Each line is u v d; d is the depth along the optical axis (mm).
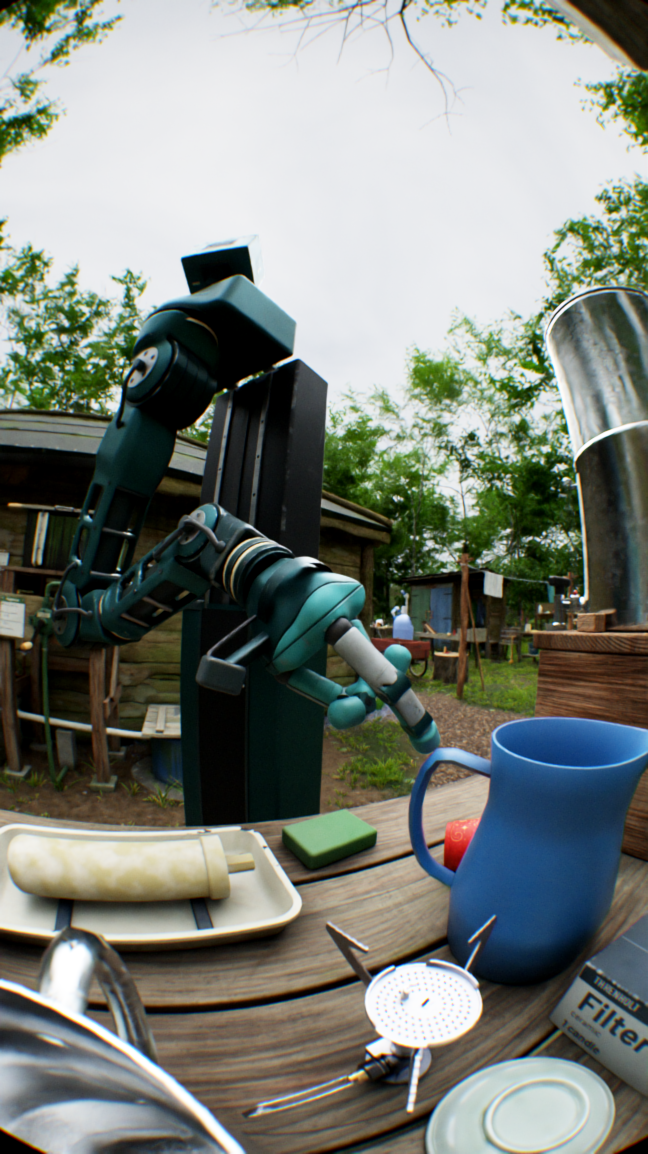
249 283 413
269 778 433
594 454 356
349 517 3392
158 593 358
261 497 506
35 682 1736
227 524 301
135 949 129
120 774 1684
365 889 241
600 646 307
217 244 432
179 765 1698
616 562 326
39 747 1657
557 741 219
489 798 187
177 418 430
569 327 363
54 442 1902
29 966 76
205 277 452
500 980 114
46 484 1988
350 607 253
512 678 5557
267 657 238
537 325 19918
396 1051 63
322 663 518
